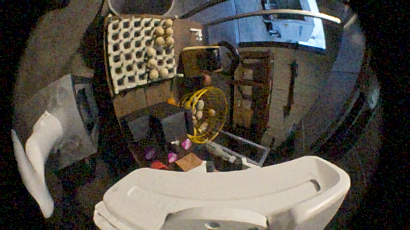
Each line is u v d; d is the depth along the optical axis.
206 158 0.991
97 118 0.699
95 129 0.504
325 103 0.325
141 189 0.072
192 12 0.618
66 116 0.236
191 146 0.796
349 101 0.122
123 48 0.331
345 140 0.147
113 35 0.280
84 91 0.567
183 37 0.521
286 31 3.653
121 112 0.412
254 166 0.100
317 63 1.050
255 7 2.651
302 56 1.261
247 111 2.412
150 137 0.546
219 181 0.076
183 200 0.061
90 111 0.652
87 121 0.657
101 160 0.896
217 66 0.444
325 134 0.245
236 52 0.374
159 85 0.514
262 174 0.071
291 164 0.068
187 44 0.553
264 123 1.987
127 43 0.336
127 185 0.072
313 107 0.482
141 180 0.083
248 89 2.465
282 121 2.038
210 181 0.078
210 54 0.420
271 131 2.315
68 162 0.239
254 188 0.058
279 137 2.165
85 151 0.322
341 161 0.415
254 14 0.564
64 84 0.203
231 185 0.068
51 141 0.127
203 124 0.807
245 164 0.111
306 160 0.061
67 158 0.237
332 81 0.287
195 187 0.073
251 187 0.060
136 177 0.088
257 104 2.397
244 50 2.138
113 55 0.306
